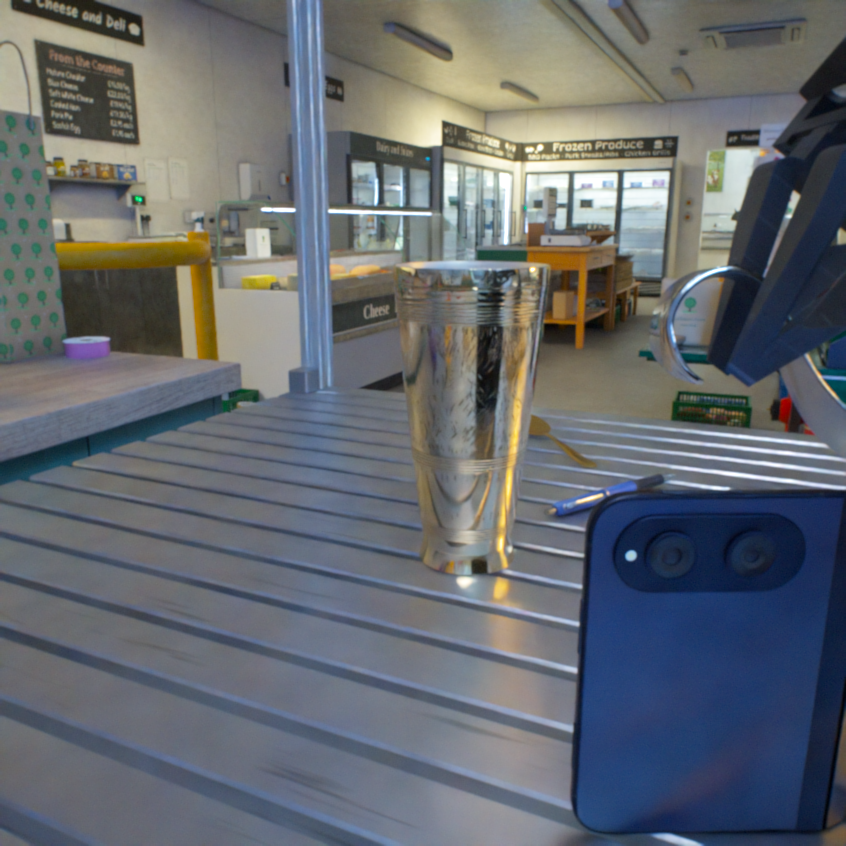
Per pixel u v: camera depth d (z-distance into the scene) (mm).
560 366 6171
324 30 7647
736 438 737
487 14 7068
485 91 11182
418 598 423
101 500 573
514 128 13055
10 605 416
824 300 205
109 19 5819
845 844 255
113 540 501
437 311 403
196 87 6763
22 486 604
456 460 428
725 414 4117
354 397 913
